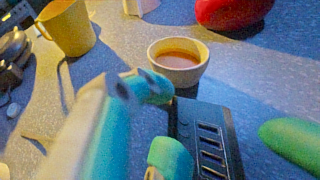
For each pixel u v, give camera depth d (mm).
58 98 310
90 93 56
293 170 114
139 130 190
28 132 289
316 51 150
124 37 324
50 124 275
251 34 193
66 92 309
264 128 71
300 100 135
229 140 128
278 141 65
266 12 177
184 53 196
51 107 303
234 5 183
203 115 147
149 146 173
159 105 196
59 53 433
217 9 197
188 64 184
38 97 349
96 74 296
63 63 387
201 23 228
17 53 428
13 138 304
